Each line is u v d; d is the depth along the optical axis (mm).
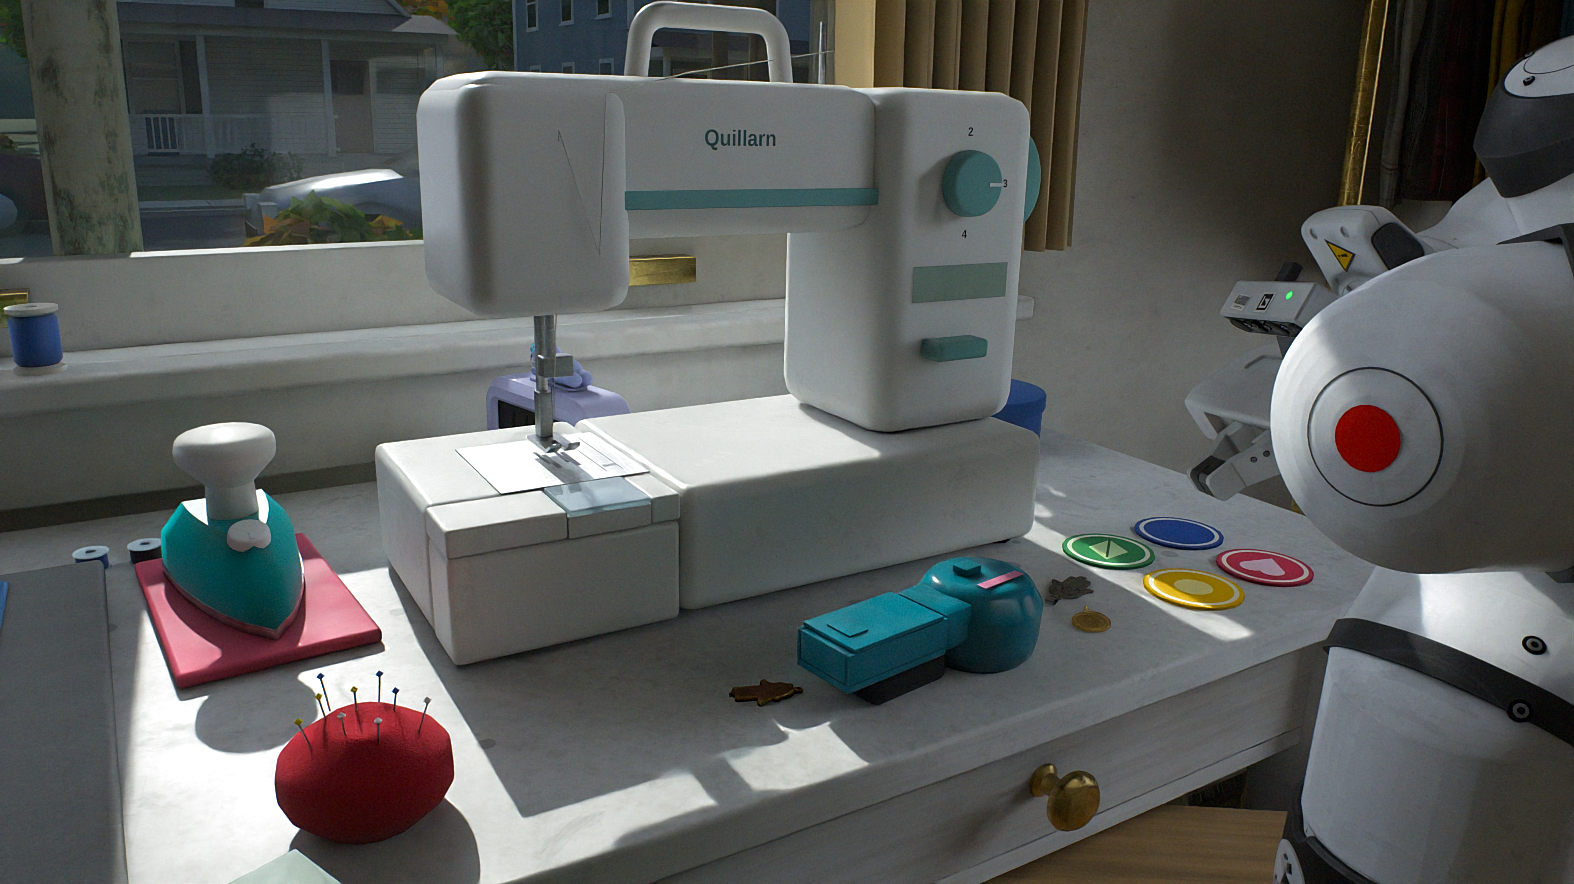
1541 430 303
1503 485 309
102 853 383
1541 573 415
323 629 572
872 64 926
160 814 428
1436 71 1296
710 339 959
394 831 413
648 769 472
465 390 887
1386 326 329
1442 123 1231
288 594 578
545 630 564
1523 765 385
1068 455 941
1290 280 649
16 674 504
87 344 795
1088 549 726
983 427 725
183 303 823
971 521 703
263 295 851
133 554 661
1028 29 1005
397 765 410
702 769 473
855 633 513
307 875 208
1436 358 315
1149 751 651
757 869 510
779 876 518
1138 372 1327
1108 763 632
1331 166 1427
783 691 536
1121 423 1334
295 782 403
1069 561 710
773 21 635
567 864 410
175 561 607
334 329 885
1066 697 540
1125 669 569
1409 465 321
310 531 727
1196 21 1233
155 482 783
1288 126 1362
